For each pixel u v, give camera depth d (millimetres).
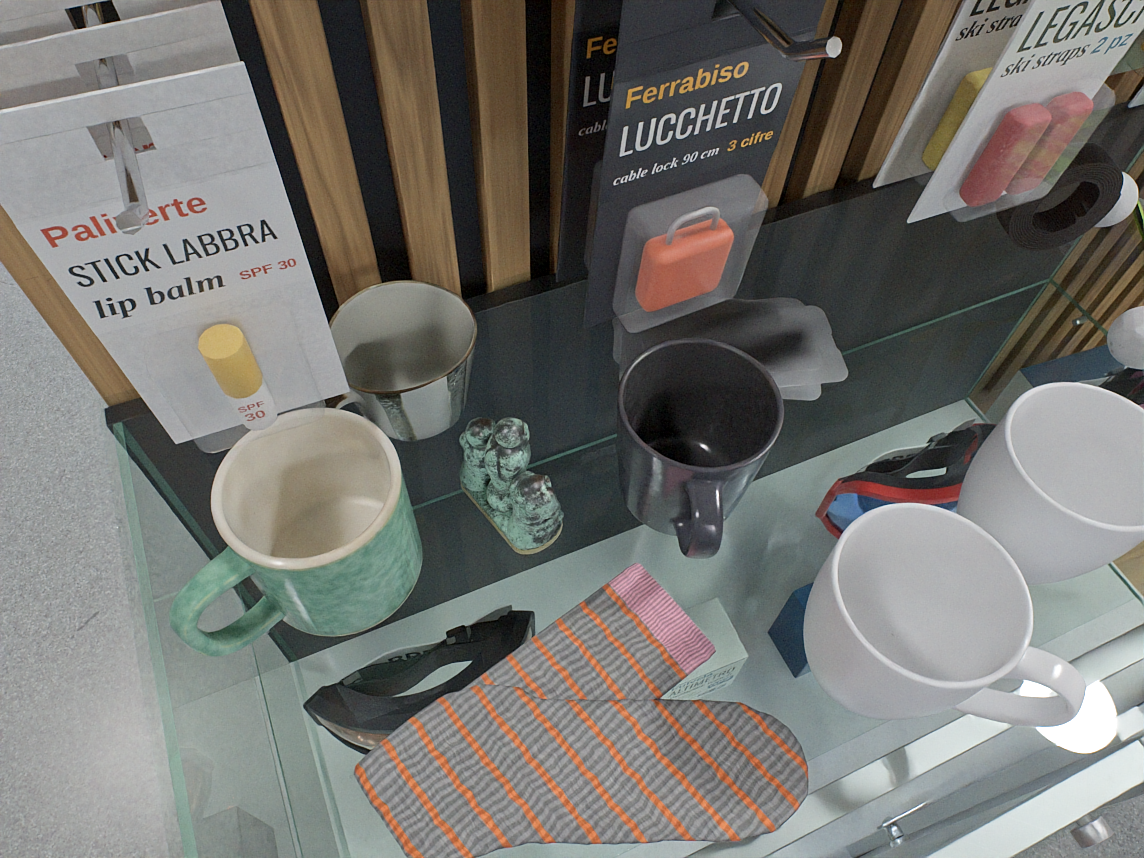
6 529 1584
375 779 403
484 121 500
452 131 522
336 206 504
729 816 403
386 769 406
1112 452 454
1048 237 629
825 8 540
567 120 358
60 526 1590
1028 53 394
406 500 420
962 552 403
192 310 311
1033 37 385
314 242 545
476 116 503
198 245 287
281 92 434
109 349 311
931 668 434
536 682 438
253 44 431
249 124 257
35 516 1601
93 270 278
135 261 282
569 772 409
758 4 302
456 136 526
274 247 301
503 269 606
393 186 536
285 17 406
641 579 472
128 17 282
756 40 317
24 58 247
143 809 1316
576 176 388
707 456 519
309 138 461
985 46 431
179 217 274
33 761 1352
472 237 599
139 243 277
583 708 425
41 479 1647
